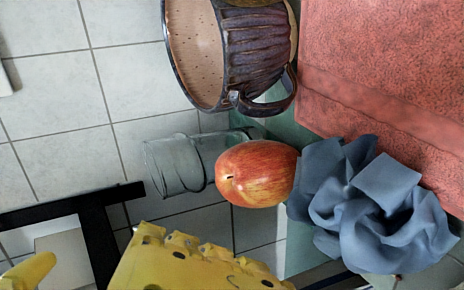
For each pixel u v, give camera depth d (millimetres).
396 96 240
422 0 204
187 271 150
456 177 219
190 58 393
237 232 656
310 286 376
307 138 353
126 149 471
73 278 390
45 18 362
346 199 276
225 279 157
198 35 389
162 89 447
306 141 356
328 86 296
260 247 704
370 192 228
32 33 364
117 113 442
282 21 289
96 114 432
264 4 239
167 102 459
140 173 499
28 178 442
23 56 372
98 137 448
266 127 420
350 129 289
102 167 472
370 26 241
